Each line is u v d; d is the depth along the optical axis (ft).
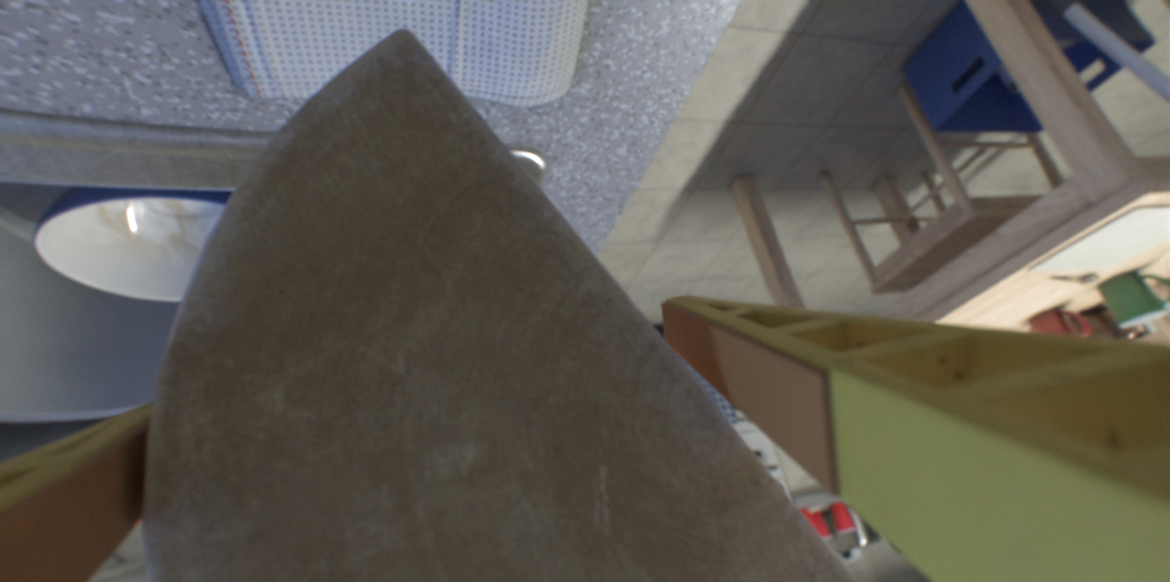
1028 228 4.431
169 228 1.958
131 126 1.031
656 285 9.071
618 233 7.610
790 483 9.718
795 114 6.498
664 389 0.296
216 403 0.275
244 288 0.285
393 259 0.293
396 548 0.270
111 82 0.970
